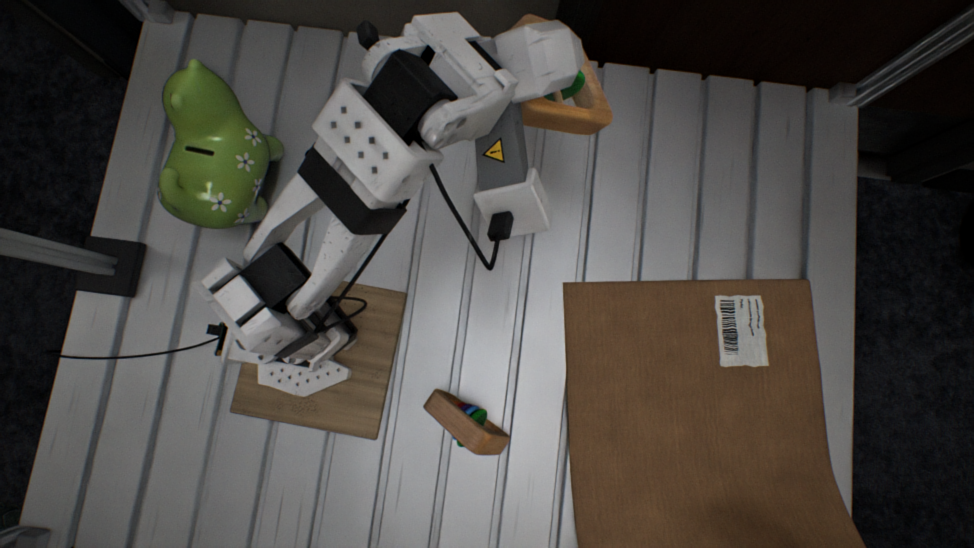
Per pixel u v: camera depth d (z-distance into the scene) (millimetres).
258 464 514
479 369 529
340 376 504
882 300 1267
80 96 1343
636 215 554
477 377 528
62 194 1302
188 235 549
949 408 1228
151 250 547
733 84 577
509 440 520
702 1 866
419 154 230
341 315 481
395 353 531
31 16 1099
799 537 464
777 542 458
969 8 432
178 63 581
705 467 511
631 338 531
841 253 548
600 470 511
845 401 525
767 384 523
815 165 563
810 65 994
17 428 1215
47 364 1238
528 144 566
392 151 226
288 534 504
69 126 1330
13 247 414
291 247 548
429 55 259
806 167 571
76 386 525
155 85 575
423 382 527
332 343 414
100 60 1280
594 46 1029
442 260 546
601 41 1010
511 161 272
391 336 525
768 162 564
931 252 1286
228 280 281
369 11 936
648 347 529
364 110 227
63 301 1261
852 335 535
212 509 507
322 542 503
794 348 529
